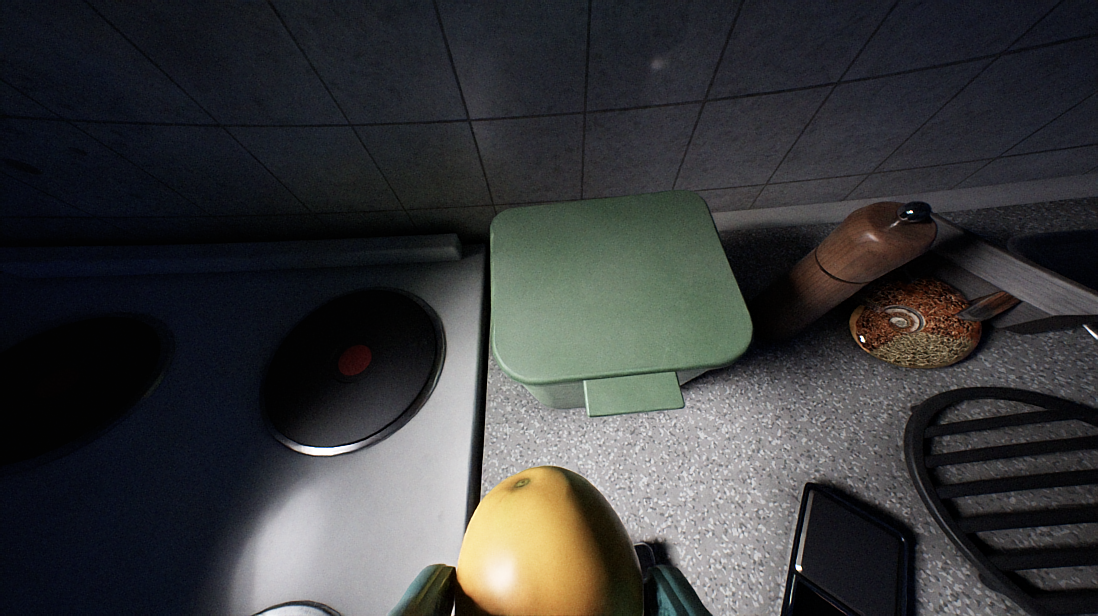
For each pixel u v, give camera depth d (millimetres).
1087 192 446
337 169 367
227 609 308
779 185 413
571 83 297
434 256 443
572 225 268
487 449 350
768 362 377
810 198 436
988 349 376
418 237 439
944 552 305
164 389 395
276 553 321
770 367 374
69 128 336
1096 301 321
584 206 276
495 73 288
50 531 344
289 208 415
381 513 328
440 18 257
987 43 303
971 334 353
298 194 396
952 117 356
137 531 338
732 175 395
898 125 357
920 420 331
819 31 279
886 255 250
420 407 369
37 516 350
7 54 291
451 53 275
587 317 231
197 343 418
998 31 297
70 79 302
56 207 416
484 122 324
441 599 109
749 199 431
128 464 364
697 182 401
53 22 272
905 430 332
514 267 253
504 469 341
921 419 331
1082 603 281
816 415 351
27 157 363
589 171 379
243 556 322
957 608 291
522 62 282
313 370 387
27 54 290
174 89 303
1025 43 308
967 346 352
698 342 220
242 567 319
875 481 326
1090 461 333
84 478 361
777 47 285
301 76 290
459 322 414
